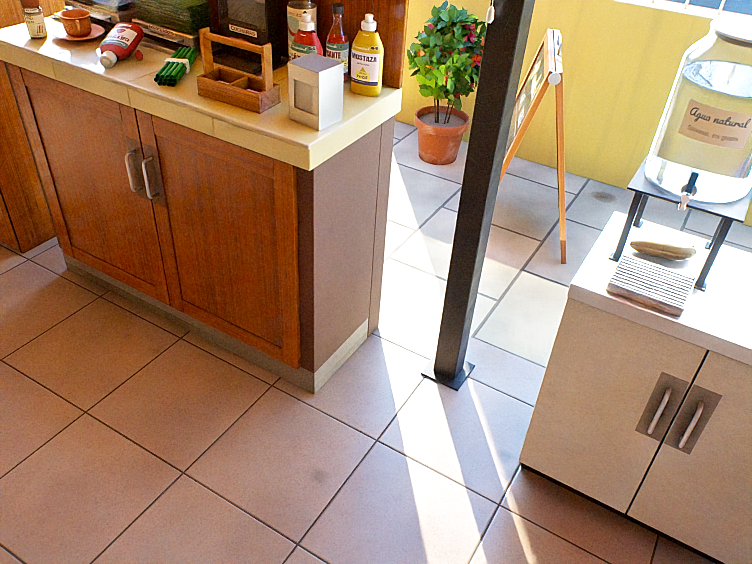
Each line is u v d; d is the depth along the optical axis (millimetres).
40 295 2431
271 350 2077
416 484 1874
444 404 2118
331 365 2152
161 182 1929
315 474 1882
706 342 1340
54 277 2518
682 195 1309
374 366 2235
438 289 2589
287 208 1704
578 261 2794
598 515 1830
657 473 1594
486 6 3209
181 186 1897
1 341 2235
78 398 2057
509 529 1780
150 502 1785
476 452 1975
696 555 1753
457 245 1894
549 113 3315
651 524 1691
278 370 2156
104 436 1948
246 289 1988
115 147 1967
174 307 2250
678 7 2855
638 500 1672
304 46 1677
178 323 2337
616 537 1780
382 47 1720
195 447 1934
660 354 1421
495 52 1545
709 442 1471
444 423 2056
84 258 2404
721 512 1554
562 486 1892
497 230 2951
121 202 2100
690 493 1573
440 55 3045
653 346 1420
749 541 1555
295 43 1688
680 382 1431
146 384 2116
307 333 1965
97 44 1978
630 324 1421
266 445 1953
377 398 2122
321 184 1671
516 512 1822
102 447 1917
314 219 1705
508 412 2106
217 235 1927
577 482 1753
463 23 3021
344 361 2237
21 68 2002
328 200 1733
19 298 2412
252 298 1996
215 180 1805
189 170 1841
